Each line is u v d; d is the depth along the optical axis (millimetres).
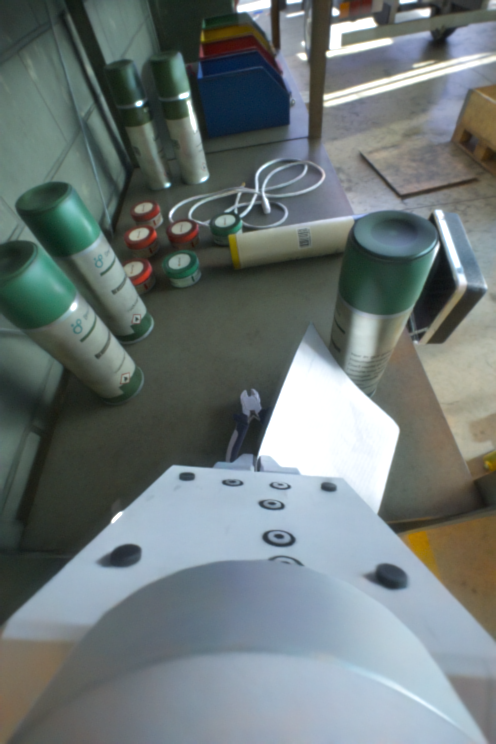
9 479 350
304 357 252
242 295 491
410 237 205
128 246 556
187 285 512
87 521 332
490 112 2187
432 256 200
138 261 516
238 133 834
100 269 357
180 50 1310
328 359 281
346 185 2415
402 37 4294
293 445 233
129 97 570
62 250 322
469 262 1074
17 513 355
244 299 485
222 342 444
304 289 482
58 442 388
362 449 287
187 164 672
